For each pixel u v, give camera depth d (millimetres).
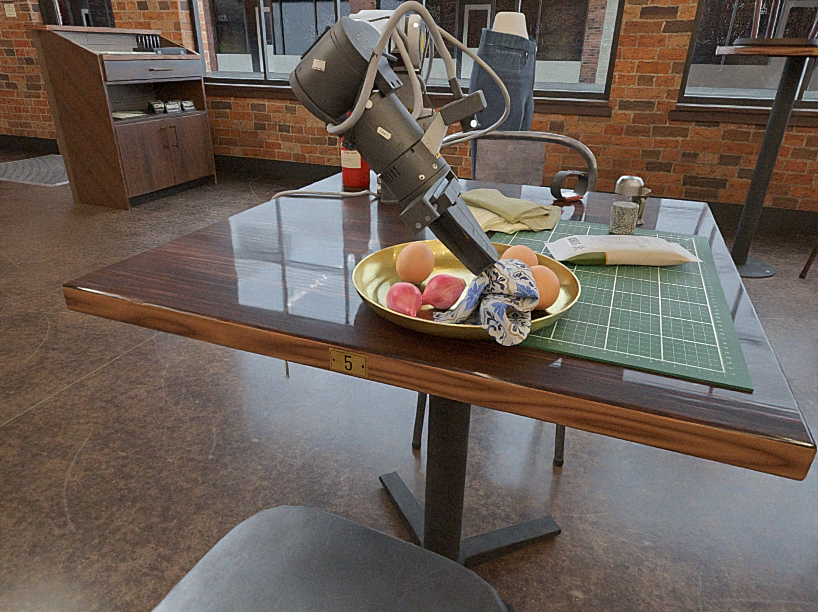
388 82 457
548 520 1254
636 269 699
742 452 412
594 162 1523
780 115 2529
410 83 815
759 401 442
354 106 458
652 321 564
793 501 1362
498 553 1170
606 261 700
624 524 1288
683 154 3473
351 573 643
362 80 458
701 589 1134
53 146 5482
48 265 2738
